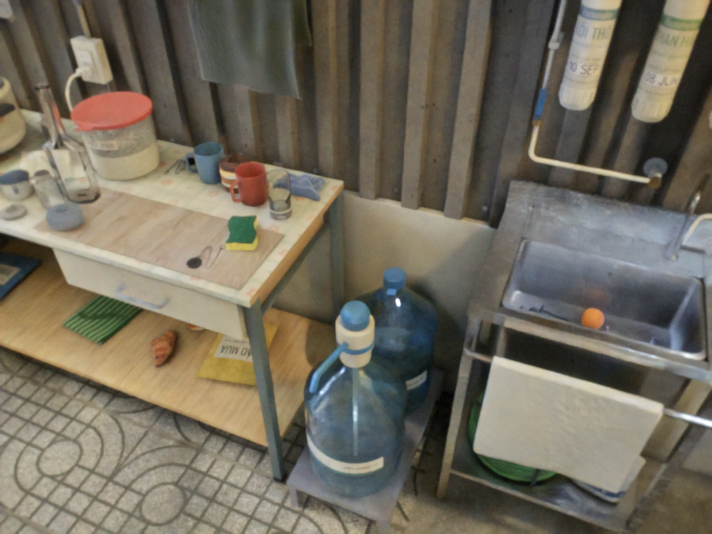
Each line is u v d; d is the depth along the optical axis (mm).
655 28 1148
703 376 1101
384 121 1513
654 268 1312
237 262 1356
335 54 1447
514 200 1458
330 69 1457
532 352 1267
